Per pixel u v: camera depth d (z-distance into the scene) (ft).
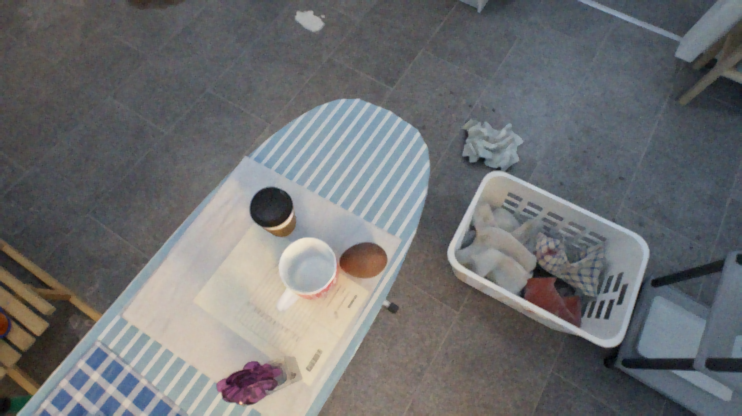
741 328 3.245
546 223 4.734
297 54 6.245
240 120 5.784
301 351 1.968
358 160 2.378
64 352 4.591
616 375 4.467
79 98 5.947
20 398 2.957
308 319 2.026
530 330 4.655
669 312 4.397
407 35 6.381
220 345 1.983
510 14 6.541
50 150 5.613
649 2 6.626
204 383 1.919
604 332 3.995
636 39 6.324
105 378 1.922
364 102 2.536
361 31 6.418
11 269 4.964
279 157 2.388
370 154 2.393
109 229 5.161
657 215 5.190
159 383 1.920
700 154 5.530
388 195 2.290
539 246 4.450
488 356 4.550
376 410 4.347
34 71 6.145
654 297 4.384
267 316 2.033
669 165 5.467
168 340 1.992
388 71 6.108
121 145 5.635
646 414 4.318
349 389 4.427
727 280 3.381
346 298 2.065
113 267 4.967
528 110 5.823
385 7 6.615
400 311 4.745
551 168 5.460
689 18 6.486
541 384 4.436
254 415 1.866
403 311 4.745
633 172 5.430
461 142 5.624
